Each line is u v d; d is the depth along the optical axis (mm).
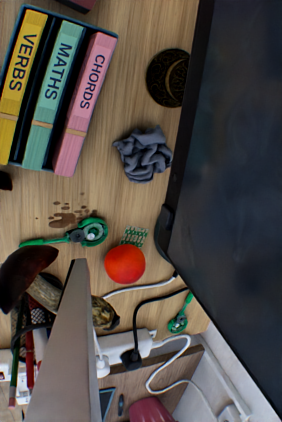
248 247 115
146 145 336
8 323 406
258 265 109
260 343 106
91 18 259
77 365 72
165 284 470
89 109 229
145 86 314
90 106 228
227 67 119
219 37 121
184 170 162
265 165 104
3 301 103
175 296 508
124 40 281
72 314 93
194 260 155
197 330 596
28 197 328
